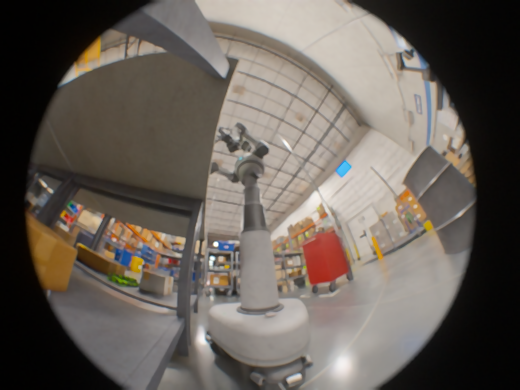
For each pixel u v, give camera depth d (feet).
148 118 0.777
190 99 0.769
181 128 1.017
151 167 1.354
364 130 18.151
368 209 18.444
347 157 25.179
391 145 11.363
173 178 1.609
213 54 0.230
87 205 1.691
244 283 1.126
